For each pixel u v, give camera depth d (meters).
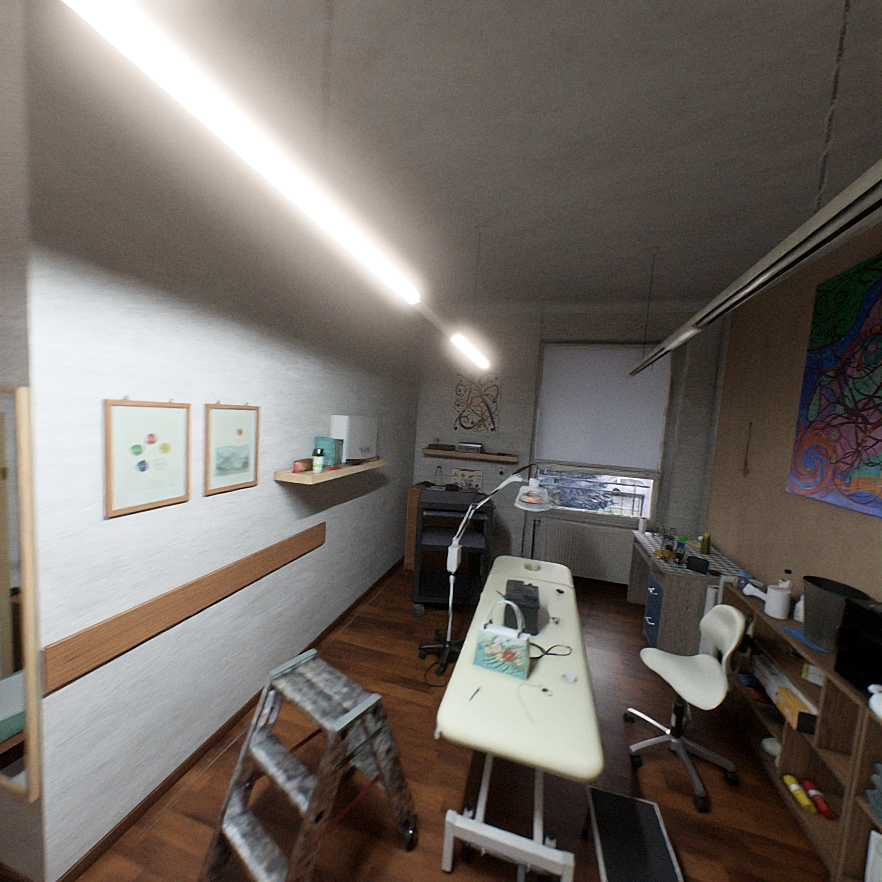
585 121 1.645
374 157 1.967
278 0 1.235
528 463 4.336
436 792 1.807
